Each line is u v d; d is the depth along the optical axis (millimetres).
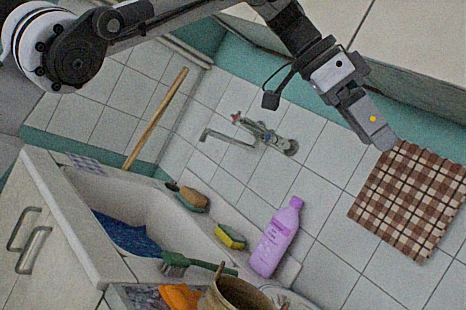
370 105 515
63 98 1321
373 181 995
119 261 801
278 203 1227
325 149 1169
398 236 922
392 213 946
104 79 1378
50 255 884
